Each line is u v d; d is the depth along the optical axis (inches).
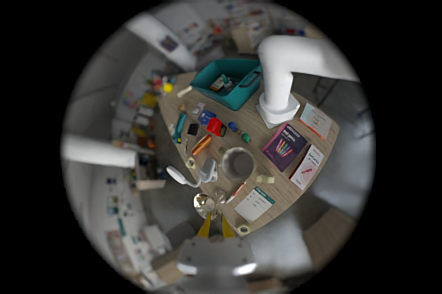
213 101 18.02
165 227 86.34
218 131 13.14
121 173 167.33
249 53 54.03
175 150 85.58
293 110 7.33
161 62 206.41
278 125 10.63
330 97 18.48
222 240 38.13
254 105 12.99
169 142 95.97
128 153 81.03
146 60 153.82
